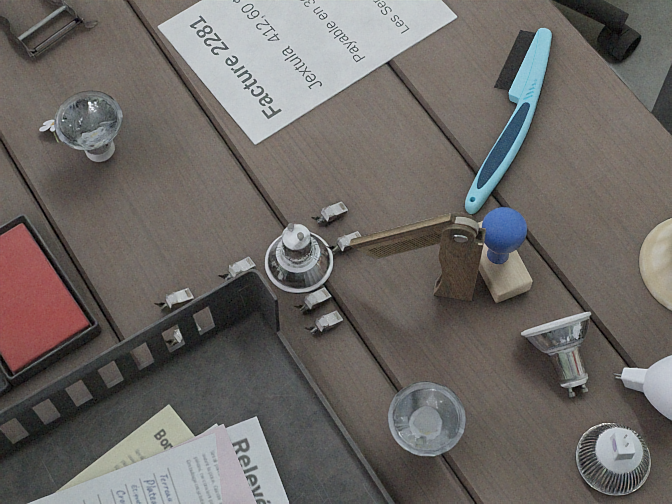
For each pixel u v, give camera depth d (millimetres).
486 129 898
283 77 920
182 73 927
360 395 806
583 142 891
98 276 850
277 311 785
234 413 798
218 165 888
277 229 864
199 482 770
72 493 768
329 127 901
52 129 891
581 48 929
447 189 876
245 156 891
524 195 872
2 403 809
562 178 878
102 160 880
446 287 822
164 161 891
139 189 880
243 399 803
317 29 940
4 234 850
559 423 795
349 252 854
